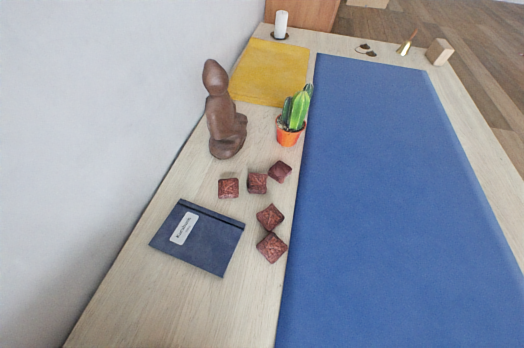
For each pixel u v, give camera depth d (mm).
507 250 525
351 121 783
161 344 384
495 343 412
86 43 315
